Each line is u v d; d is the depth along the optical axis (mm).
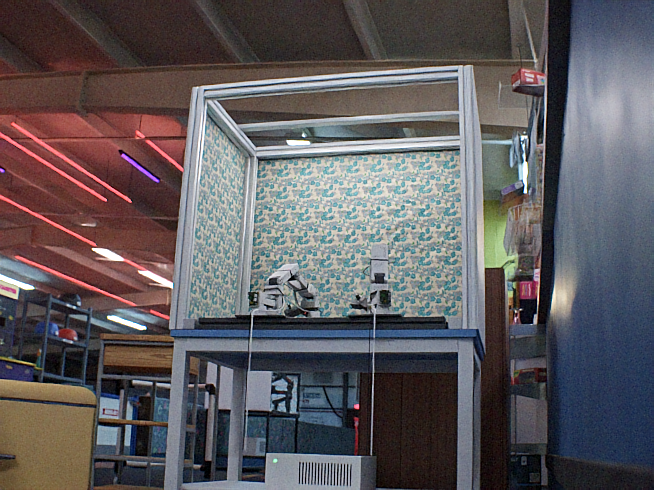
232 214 2924
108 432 8592
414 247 2868
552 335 2617
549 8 1025
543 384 3740
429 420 2849
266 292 2417
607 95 666
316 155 3055
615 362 678
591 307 925
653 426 468
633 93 513
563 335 1643
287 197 3044
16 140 10412
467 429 2078
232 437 2776
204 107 2575
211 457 5539
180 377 2315
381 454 2859
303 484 2270
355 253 2915
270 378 9903
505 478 2720
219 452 11248
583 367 1071
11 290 6200
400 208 2922
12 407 2402
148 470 5251
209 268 2682
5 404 2397
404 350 2180
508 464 3017
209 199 2700
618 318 652
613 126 637
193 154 2506
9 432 2379
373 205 2951
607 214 717
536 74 4426
